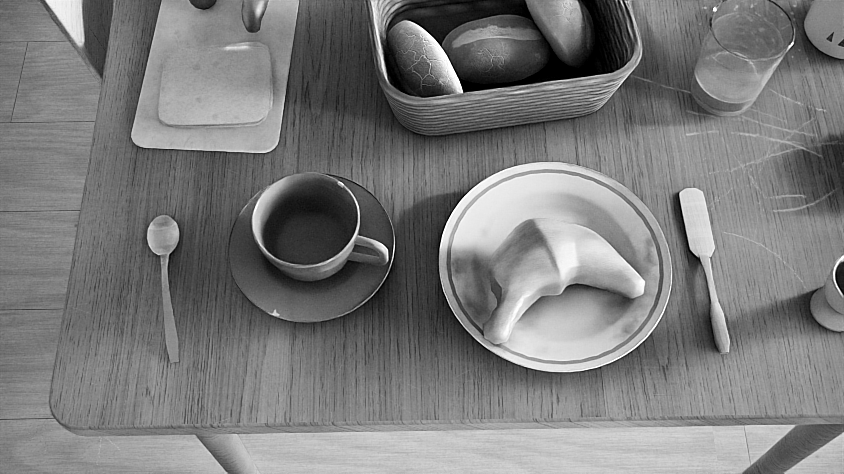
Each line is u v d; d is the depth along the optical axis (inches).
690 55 37.48
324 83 36.91
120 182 34.92
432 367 31.67
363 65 37.30
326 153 35.47
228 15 38.24
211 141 35.53
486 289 32.60
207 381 31.47
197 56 36.94
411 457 60.03
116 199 34.60
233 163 35.28
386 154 35.44
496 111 34.22
